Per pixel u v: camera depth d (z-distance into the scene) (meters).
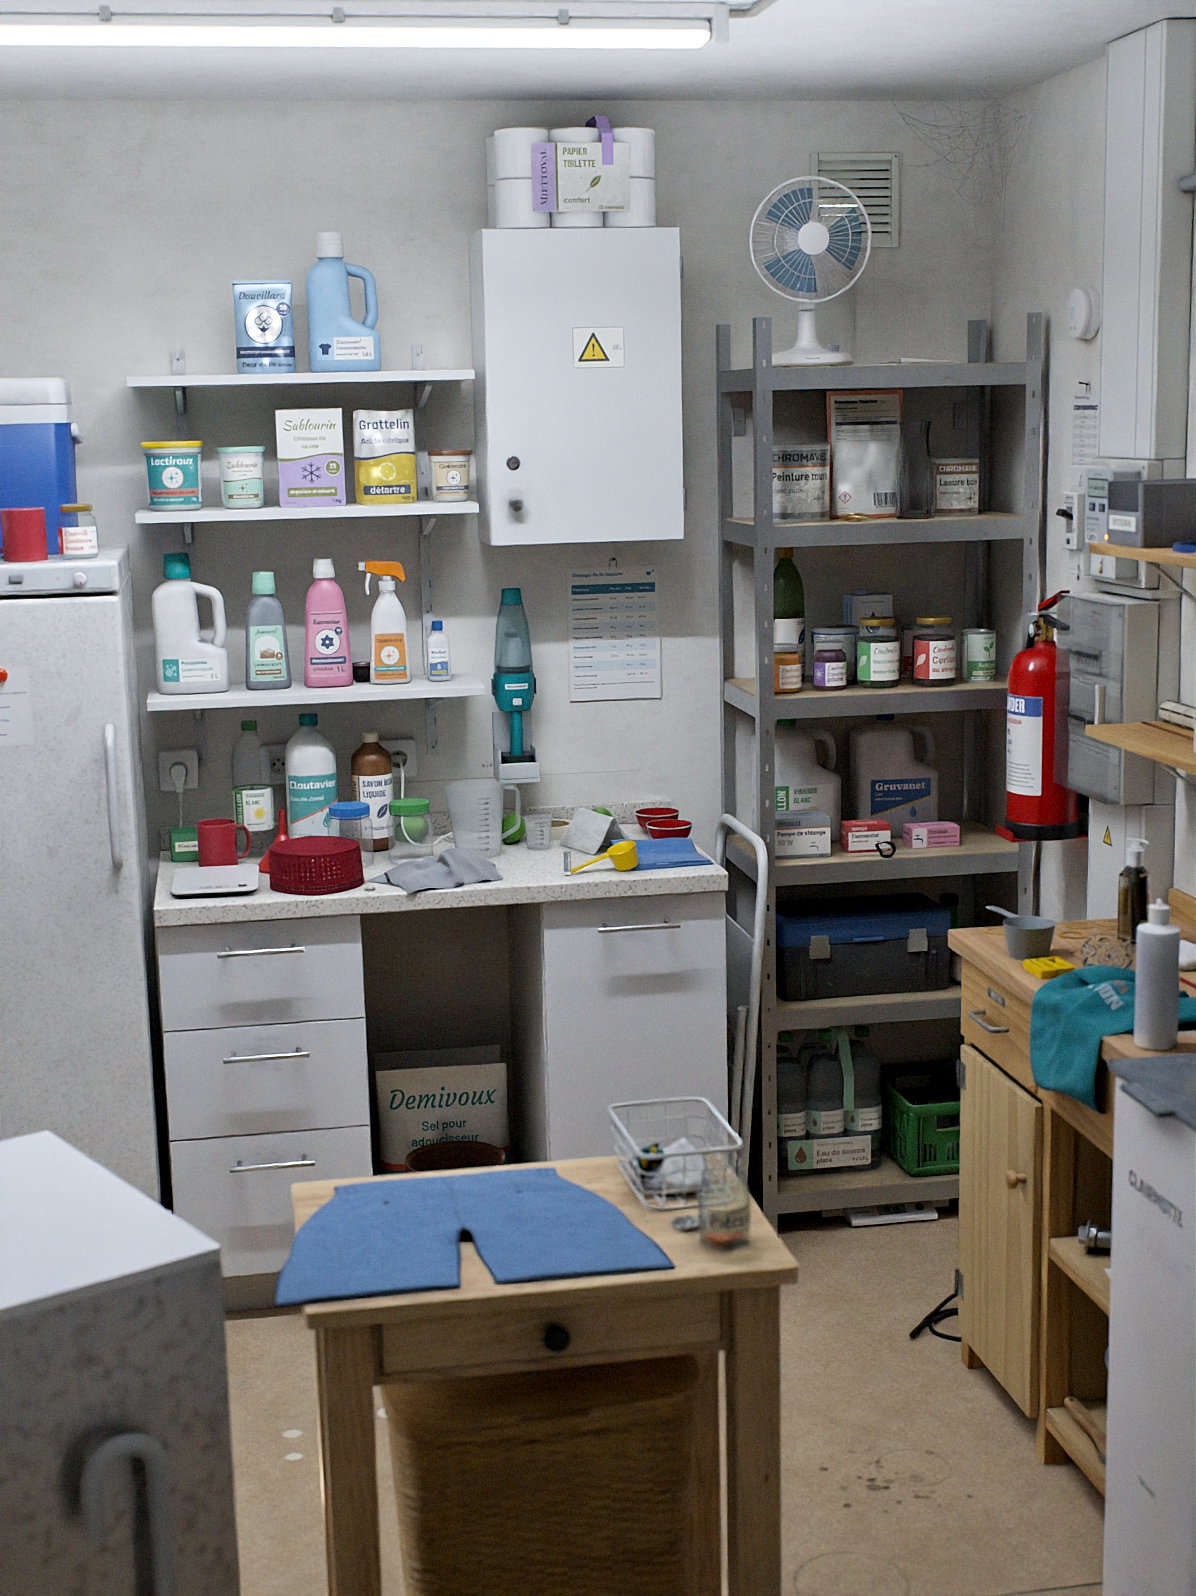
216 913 4.021
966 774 4.825
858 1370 3.939
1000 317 4.594
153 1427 2.411
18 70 3.864
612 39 3.356
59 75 3.930
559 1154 4.253
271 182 4.334
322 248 4.222
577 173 4.214
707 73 4.091
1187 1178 2.733
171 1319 2.406
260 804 4.400
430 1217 2.782
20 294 4.288
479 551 4.546
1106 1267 3.373
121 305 4.326
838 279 4.575
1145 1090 2.827
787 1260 2.630
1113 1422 3.017
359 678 4.450
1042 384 4.382
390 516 4.499
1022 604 4.408
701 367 4.557
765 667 4.335
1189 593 3.649
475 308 4.366
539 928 4.202
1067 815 4.196
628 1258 2.636
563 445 4.305
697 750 4.711
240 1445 3.709
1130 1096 2.824
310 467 4.283
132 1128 4.027
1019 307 4.483
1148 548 3.529
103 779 3.898
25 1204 2.578
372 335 4.257
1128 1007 3.231
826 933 4.523
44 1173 2.683
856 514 4.345
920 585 4.732
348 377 4.185
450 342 4.455
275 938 4.071
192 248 4.330
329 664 4.367
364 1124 4.170
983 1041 3.700
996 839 4.629
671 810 4.632
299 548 4.478
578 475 4.322
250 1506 3.501
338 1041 4.130
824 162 4.523
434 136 4.373
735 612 4.669
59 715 3.863
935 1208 4.708
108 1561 2.400
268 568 4.474
